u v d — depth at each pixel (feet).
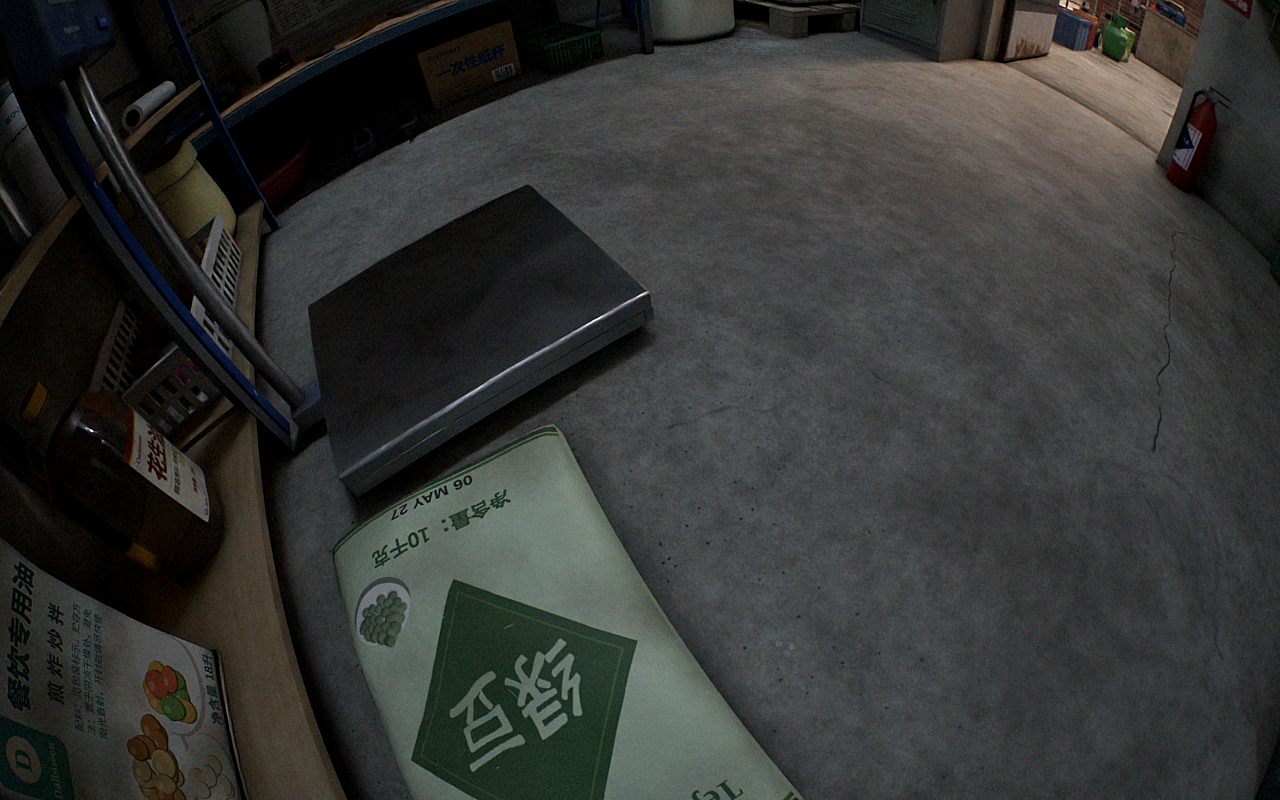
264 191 4.055
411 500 1.782
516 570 1.494
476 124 4.586
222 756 1.033
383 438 2.033
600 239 3.086
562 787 1.149
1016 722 1.323
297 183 4.431
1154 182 3.491
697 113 4.127
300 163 4.322
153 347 2.327
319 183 4.472
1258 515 1.408
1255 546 1.323
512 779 1.150
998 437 2.026
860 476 2.011
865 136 3.729
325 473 2.270
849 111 4.052
